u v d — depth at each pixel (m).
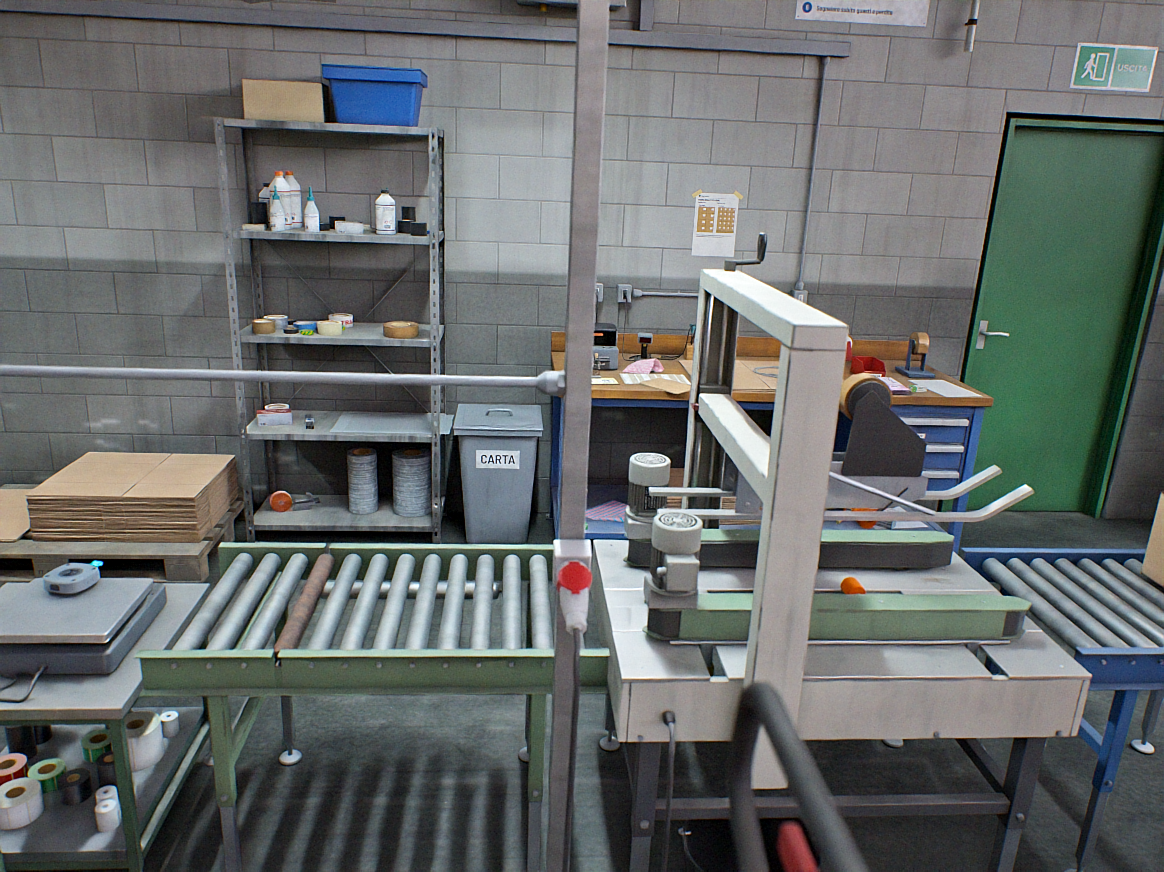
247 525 4.085
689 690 1.957
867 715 2.013
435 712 2.933
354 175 4.053
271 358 4.279
